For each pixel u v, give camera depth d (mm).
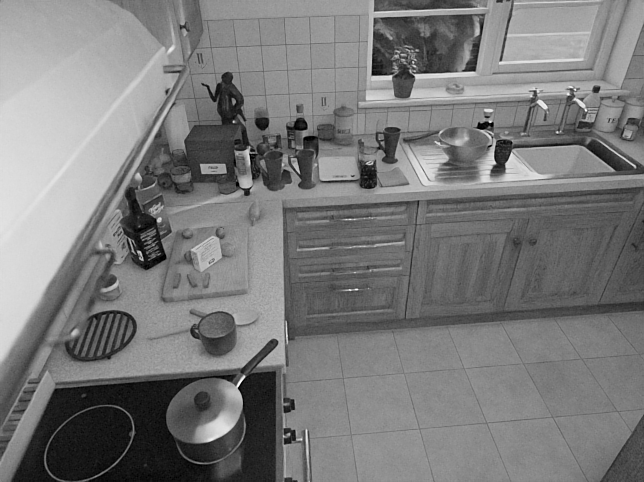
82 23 522
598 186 1931
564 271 2250
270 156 1867
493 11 2228
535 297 2344
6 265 290
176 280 1392
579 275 2274
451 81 2408
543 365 2280
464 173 2002
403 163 2082
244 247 1543
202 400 942
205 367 1165
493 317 2491
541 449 1927
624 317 2535
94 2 582
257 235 1638
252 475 938
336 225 1980
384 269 2151
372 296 2240
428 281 2220
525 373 2243
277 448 990
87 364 1180
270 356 1190
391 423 2038
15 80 373
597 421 2027
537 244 2146
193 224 1704
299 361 2328
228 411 953
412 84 2243
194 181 1965
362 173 1870
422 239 2063
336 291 2142
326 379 2236
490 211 2009
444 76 2405
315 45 2092
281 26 2034
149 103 609
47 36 450
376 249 2074
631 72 2288
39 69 407
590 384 2185
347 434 1999
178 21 1544
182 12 1620
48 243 340
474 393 2156
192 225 1699
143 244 1438
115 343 1215
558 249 2165
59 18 489
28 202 325
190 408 953
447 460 1896
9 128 340
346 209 1947
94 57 501
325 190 1894
